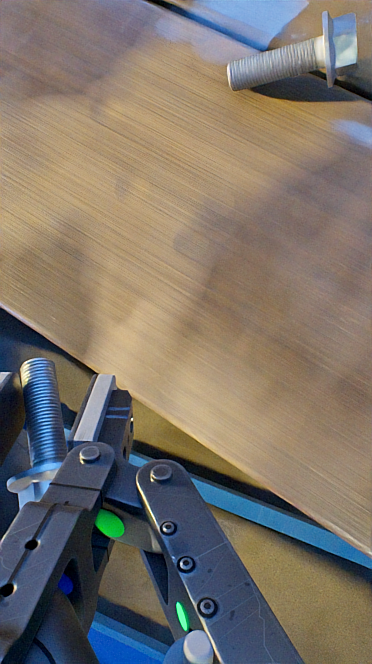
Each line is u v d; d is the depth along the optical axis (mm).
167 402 198
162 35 216
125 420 135
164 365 200
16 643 69
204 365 197
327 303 190
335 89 199
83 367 1013
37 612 75
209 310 199
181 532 93
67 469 109
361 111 196
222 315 198
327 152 196
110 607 950
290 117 201
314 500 184
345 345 187
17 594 76
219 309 198
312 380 188
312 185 196
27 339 1045
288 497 186
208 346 198
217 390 195
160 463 111
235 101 206
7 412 147
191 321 200
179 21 215
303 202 196
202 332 199
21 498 140
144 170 211
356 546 180
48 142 222
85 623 101
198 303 200
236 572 85
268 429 190
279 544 902
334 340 188
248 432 191
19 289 217
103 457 113
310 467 185
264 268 197
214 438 193
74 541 89
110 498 108
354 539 180
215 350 197
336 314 189
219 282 200
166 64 214
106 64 220
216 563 87
